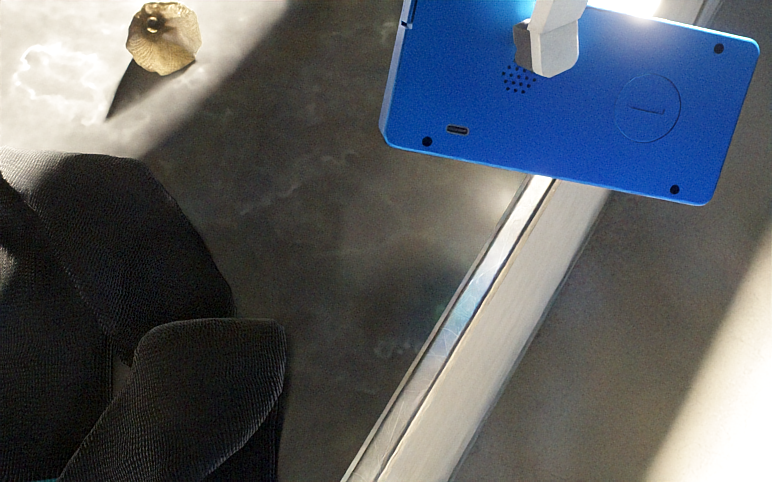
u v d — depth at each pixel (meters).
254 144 0.509
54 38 0.544
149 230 0.480
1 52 0.542
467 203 0.487
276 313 0.469
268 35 0.537
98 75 0.532
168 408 0.420
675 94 0.336
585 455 1.313
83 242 0.465
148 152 0.510
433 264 0.475
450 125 0.339
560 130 0.337
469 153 0.336
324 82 0.522
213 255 0.484
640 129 0.339
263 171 0.502
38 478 0.433
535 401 1.347
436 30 0.321
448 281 0.471
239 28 0.540
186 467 0.409
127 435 0.425
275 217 0.490
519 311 0.900
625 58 0.330
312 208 0.491
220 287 0.468
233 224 0.490
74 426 0.443
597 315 1.393
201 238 0.488
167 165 0.506
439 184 0.493
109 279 0.466
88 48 0.540
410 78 0.326
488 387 1.057
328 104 0.516
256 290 0.475
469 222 0.483
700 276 1.408
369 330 0.463
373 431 0.444
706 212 1.449
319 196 0.494
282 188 0.497
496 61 0.327
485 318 0.633
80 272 0.461
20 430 0.443
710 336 1.371
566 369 1.363
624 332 1.380
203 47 0.536
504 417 1.340
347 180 0.497
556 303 1.404
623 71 0.332
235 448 0.418
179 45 0.536
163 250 0.477
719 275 1.407
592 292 1.408
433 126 0.332
